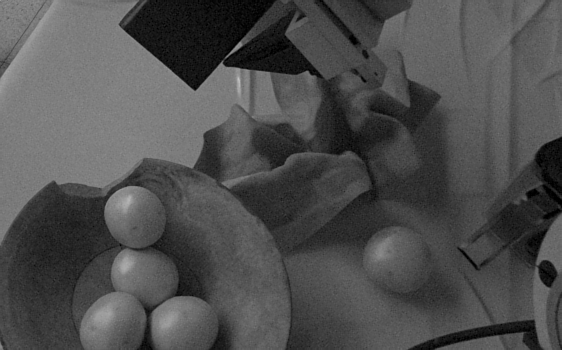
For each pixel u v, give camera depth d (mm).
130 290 484
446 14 718
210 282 509
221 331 481
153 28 455
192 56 452
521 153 600
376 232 527
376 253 506
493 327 267
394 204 572
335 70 404
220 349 470
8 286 475
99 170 606
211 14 447
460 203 570
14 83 662
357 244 549
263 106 647
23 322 464
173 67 456
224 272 503
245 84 664
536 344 212
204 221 520
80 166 610
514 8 719
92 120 643
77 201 529
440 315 509
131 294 484
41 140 627
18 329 457
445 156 601
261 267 480
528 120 623
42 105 651
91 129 637
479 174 587
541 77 655
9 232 498
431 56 680
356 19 378
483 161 595
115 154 617
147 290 481
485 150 603
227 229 507
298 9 408
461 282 524
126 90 667
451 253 541
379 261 503
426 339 497
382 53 685
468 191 576
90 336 457
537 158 483
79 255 528
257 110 644
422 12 721
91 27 719
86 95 663
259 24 649
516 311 508
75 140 628
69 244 525
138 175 535
